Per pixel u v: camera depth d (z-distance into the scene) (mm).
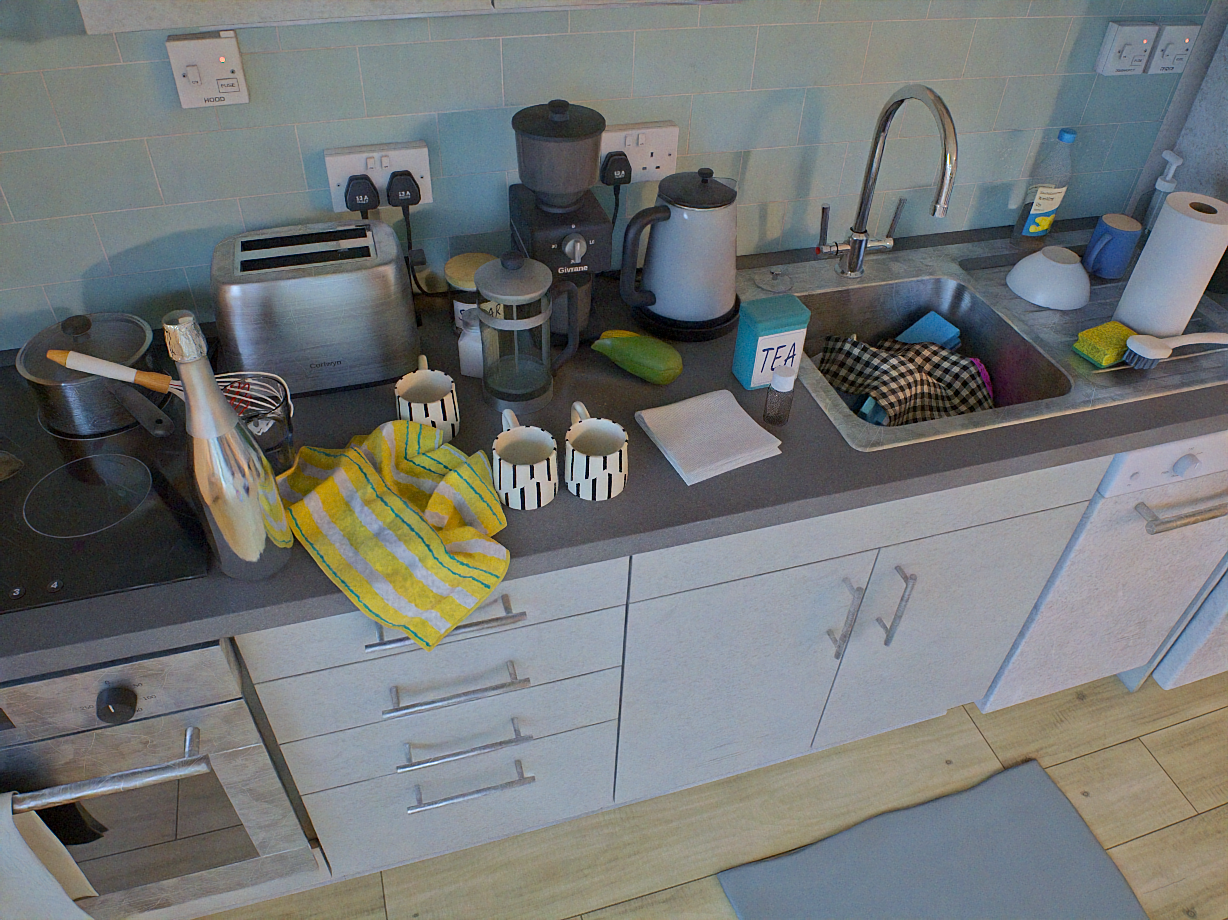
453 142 1320
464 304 1325
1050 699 1996
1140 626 1797
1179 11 1548
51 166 1169
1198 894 1665
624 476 1121
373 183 1285
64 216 1216
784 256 1620
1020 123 1606
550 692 1317
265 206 1296
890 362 1420
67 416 1140
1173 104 1695
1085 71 1573
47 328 1191
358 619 1089
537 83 1301
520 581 1134
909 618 1499
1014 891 1658
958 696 1766
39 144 1147
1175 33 1535
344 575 1007
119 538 1031
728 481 1158
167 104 1166
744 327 1267
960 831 1745
